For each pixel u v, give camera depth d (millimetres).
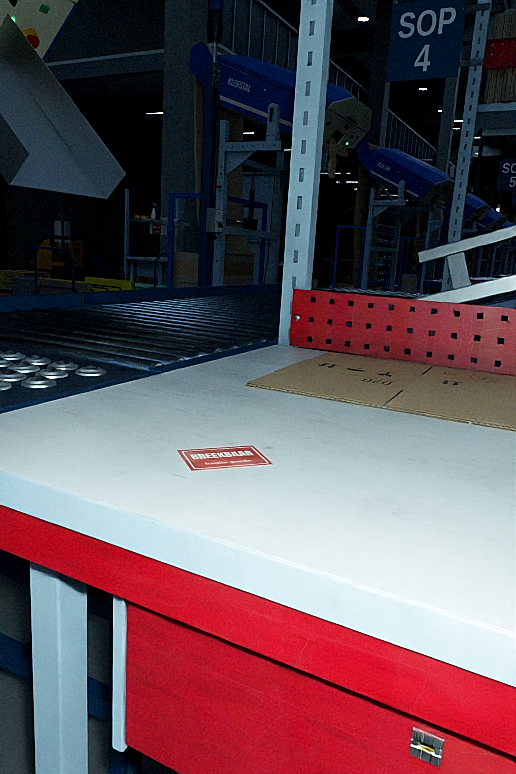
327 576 348
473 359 1487
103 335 1218
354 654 355
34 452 517
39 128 1473
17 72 1564
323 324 1130
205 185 3087
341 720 400
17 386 788
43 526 467
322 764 414
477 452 589
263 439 590
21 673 1078
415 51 2477
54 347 1036
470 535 409
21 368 874
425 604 324
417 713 342
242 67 3539
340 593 345
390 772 389
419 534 406
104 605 1254
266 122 3520
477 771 360
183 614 414
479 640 311
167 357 1003
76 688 617
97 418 626
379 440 609
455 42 2402
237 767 452
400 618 330
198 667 453
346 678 360
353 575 349
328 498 456
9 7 1575
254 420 653
